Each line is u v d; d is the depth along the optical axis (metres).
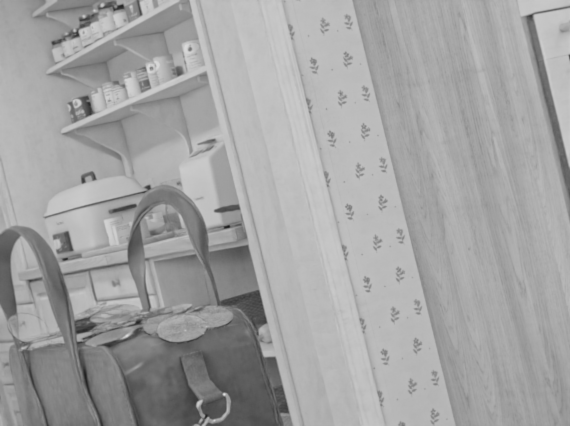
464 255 3.136
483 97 2.955
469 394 3.238
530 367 3.023
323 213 3.158
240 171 3.987
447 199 3.143
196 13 3.989
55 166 5.871
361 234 3.227
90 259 4.999
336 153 3.214
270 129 3.215
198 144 4.351
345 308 3.163
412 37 3.120
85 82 5.894
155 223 5.031
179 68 5.399
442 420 3.297
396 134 3.256
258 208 3.936
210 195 4.226
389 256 3.265
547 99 2.805
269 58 3.148
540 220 2.887
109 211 5.308
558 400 2.967
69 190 5.463
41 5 5.920
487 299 3.100
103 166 5.996
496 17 2.863
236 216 4.223
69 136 5.923
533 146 2.854
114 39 5.304
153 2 4.974
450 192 3.128
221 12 3.867
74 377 0.914
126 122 5.928
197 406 0.849
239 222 4.675
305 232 3.183
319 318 3.216
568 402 2.940
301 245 3.212
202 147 4.408
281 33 3.148
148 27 5.203
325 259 3.152
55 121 5.895
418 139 3.187
